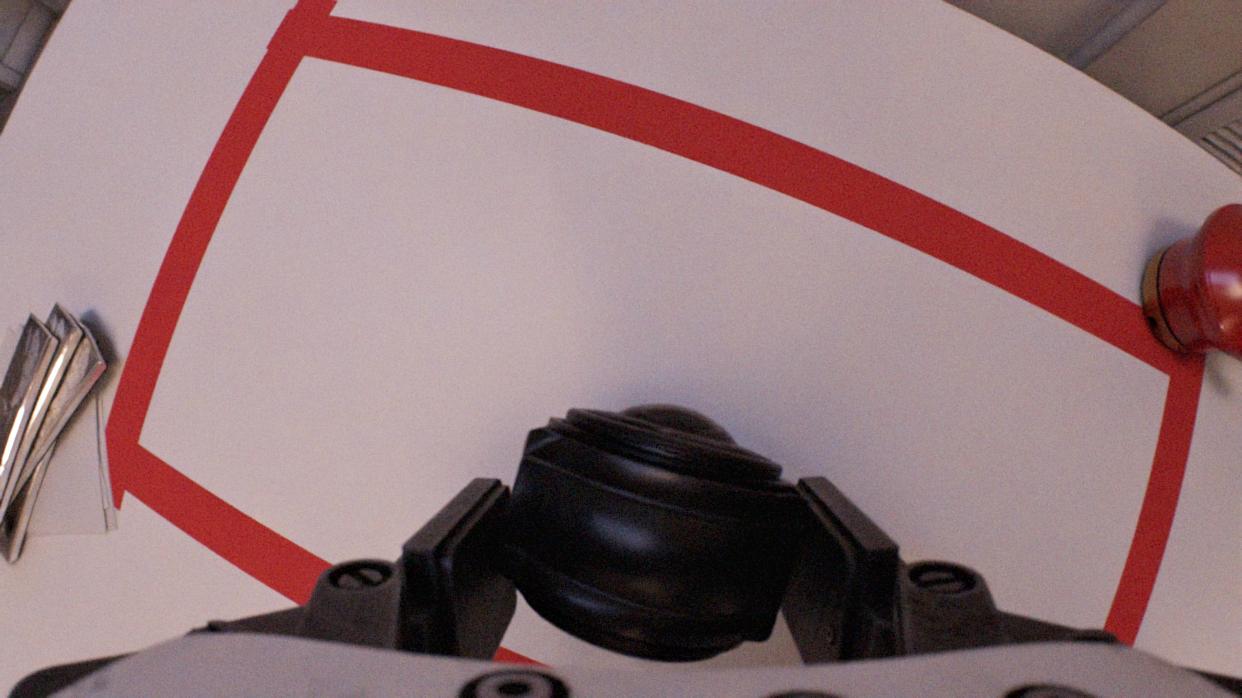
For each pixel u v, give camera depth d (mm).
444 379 219
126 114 247
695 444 88
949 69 223
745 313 216
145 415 225
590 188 225
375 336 223
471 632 84
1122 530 195
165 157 241
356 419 219
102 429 225
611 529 85
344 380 222
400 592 67
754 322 215
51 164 248
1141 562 192
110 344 231
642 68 230
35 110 255
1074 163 215
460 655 78
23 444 205
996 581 197
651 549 83
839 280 215
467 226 226
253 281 229
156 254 235
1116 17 365
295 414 221
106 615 216
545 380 217
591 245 222
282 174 234
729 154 223
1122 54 442
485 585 93
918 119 221
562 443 95
